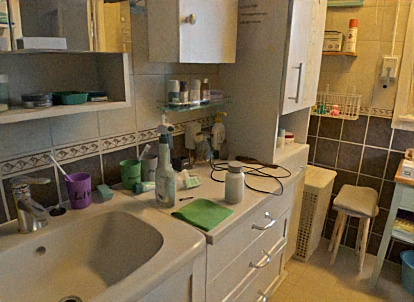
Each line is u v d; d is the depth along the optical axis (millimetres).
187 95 1124
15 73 698
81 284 732
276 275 1290
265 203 957
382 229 1862
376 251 1914
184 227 760
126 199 910
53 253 740
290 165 1411
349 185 1926
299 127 1583
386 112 1712
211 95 1266
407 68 1576
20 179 680
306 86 1361
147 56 1026
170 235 725
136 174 969
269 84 1215
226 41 1112
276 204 1089
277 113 1219
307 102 1416
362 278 1727
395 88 1651
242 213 842
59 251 753
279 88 1190
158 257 644
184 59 951
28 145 772
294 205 1586
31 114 625
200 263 741
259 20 1183
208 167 1206
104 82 862
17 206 692
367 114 1786
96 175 959
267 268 1152
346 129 1887
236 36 1157
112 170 1005
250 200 923
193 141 1262
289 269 1825
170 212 840
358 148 1863
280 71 1172
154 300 622
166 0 917
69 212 827
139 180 993
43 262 720
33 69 731
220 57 1102
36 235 711
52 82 777
